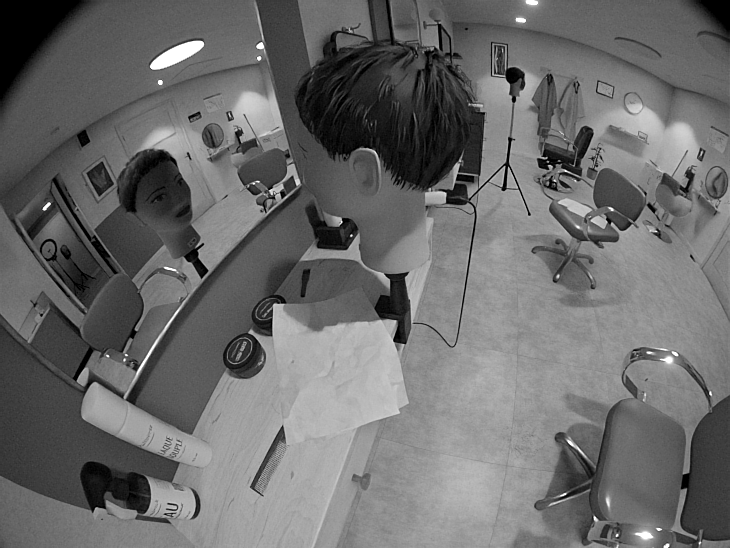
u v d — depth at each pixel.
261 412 0.388
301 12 0.268
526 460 0.983
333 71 0.143
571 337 1.322
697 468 0.367
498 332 1.400
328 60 0.145
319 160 0.214
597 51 1.291
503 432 1.078
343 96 0.149
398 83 0.142
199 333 0.373
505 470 0.974
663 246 1.837
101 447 0.186
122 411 0.190
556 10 0.713
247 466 0.334
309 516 0.290
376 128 0.170
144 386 0.271
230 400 0.405
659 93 1.183
